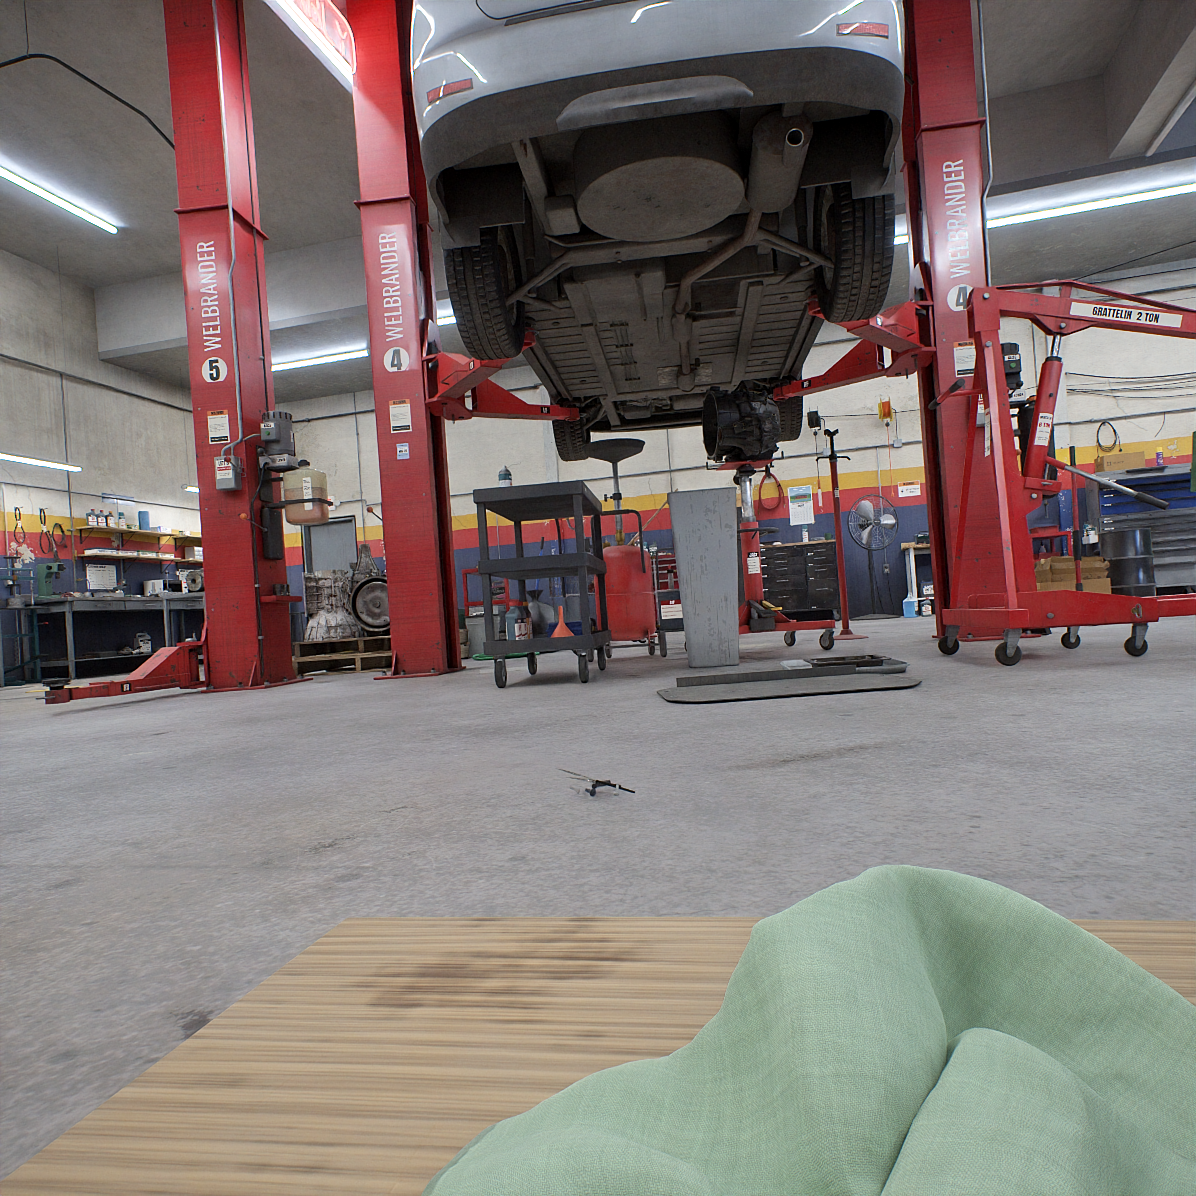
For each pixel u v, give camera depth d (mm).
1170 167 7648
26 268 9757
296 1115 306
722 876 937
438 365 5135
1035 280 10179
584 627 3686
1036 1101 234
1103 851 938
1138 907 775
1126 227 8863
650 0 2699
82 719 3747
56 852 1288
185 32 5210
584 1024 356
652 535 11571
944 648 3855
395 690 4102
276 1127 300
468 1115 298
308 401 12984
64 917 970
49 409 9888
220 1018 389
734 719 2203
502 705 2999
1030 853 947
